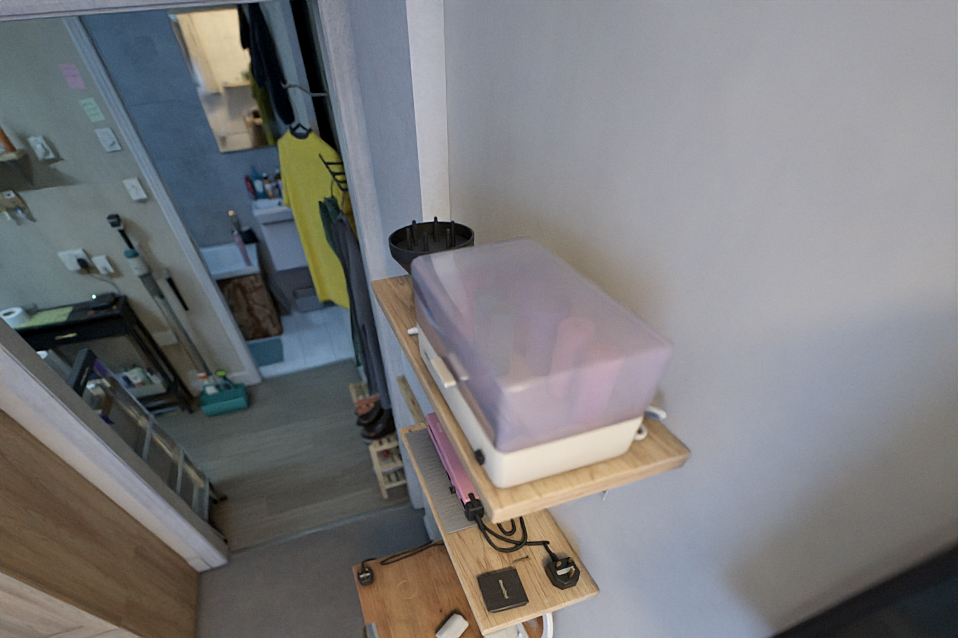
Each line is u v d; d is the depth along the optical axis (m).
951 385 0.198
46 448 1.437
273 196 3.478
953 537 0.214
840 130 0.209
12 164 2.020
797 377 0.263
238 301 3.506
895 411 0.221
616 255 0.383
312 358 3.549
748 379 0.295
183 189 3.319
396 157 0.787
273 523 2.433
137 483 1.676
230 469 2.738
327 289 2.234
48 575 1.285
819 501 0.273
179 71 2.844
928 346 0.201
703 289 0.308
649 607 0.506
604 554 0.575
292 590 2.148
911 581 0.182
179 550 2.082
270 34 1.867
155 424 2.026
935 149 0.181
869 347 0.224
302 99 1.639
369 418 2.205
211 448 2.880
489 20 0.463
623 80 0.321
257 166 3.353
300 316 4.040
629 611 0.555
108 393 1.814
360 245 1.340
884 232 0.204
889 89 0.189
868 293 0.217
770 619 0.339
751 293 0.275
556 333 0.359
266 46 1.821
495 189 0.564
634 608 0.541
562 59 0.375
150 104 2.918
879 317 0.216
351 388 2.501
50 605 1.306
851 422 0.242
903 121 0.187
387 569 1.181
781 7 0.217
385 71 0.699
